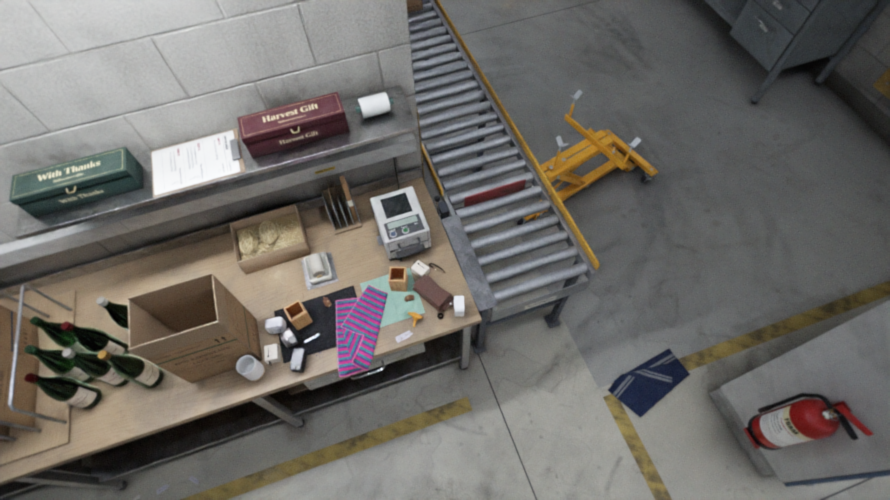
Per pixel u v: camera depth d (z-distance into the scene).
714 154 3.378
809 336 2.703
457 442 2.488
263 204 2.178
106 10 1.319
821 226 3.057
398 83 1.858
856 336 1.629
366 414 2.574
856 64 3.425
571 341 2.736
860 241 2.994
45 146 1.594
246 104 1.713
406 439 2.504
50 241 1.878
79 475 2.140
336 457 2.472
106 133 1.628
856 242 2.991
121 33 1.381
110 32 1.369
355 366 1.894
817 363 1.817
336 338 1.941
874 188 3.188
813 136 3.429
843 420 1.660
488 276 2.074
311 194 2.228
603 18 4.171
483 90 2.707
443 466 2.433
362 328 1.957
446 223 2.210
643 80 3.772
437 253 2.130
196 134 1.749
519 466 2.421
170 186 1.646
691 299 2.839
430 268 2.094
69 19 1.308
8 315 1.867
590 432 2.490
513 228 2.200
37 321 1.689
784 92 3.655
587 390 2.597
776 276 2.894
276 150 1.706
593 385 2.609
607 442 2.463
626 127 3.533
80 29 1.337
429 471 2.424
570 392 2.595
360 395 2.625
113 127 1.618
